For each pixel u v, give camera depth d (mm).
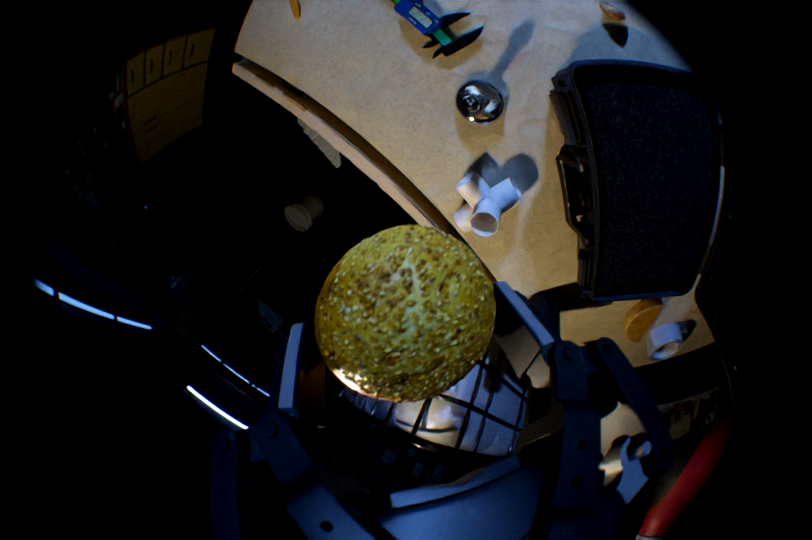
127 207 901
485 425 853
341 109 234
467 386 856
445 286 59
